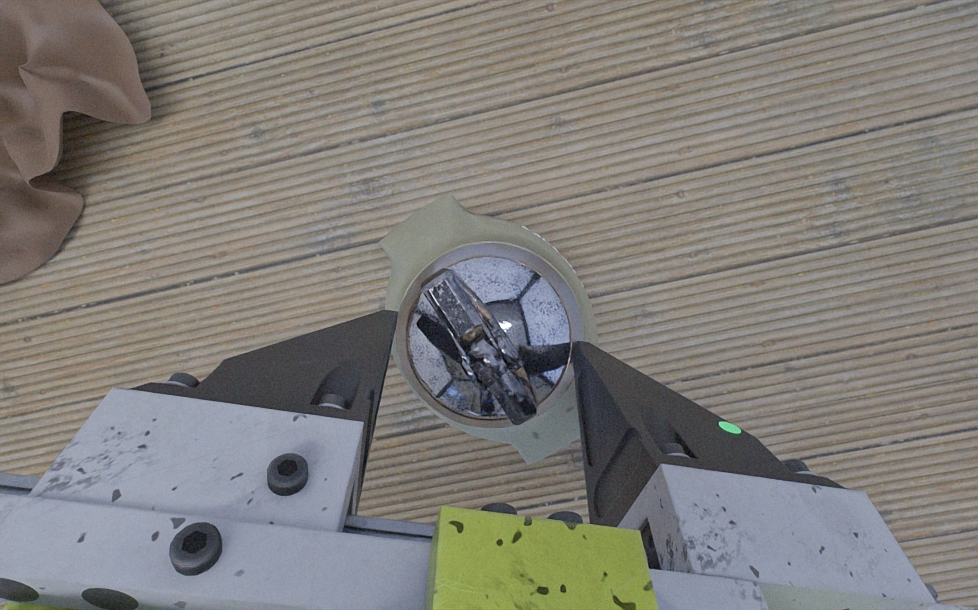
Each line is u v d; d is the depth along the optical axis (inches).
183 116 8.85
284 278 8.96
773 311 8.44
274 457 3.23
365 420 3.71
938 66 7.97
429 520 9.14
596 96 8.35
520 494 8.99
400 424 9.03
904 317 8.31
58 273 9.24
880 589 3.31
